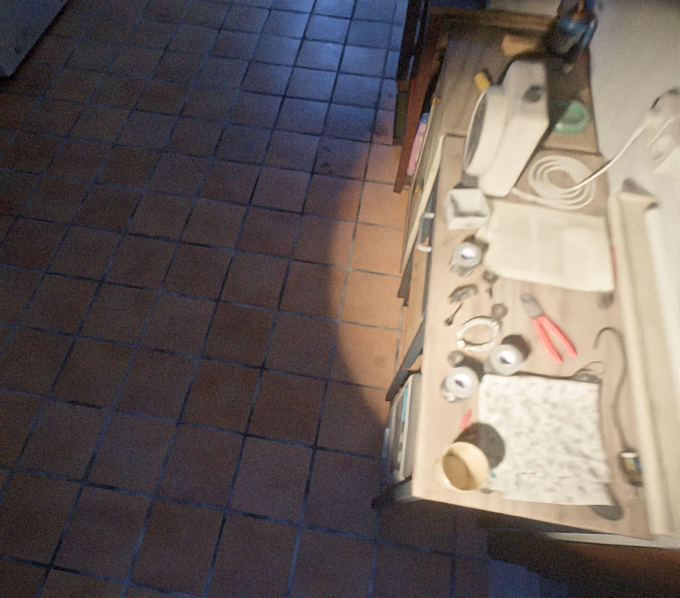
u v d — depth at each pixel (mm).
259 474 1582
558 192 1076
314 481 1575
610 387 859
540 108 867
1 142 2281
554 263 980
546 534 1133
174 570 1447
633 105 1056
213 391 1714
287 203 2130
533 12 1361
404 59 2430
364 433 1651
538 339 902
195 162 2238
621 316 928
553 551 1063
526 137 885
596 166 1115
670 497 665
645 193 952
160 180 2183
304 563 1461
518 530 1237
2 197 2121
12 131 2316
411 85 2344
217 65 2575
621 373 872
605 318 925
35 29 2550
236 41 2677
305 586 1432
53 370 1743
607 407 841
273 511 1529
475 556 1477
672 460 689
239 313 1865
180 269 1957
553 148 1174
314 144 2306
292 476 1581
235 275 1947
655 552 742
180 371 1748
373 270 1969
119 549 1471
